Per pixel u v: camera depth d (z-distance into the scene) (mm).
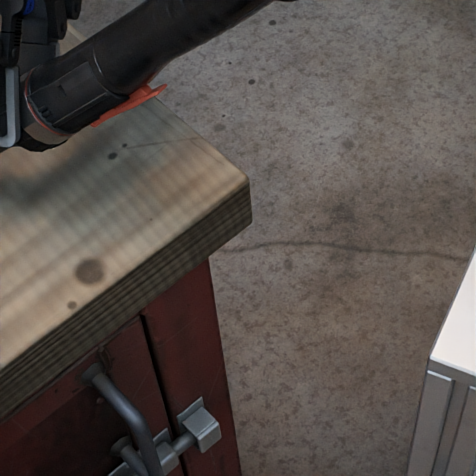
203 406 804
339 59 1642
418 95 1599
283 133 1573
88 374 652
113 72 487
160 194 596
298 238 1478
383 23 1677
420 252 1458
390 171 1529
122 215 590
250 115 1593
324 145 1558
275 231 1485
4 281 571
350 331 1400
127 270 573
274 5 1707
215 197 593
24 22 547
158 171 604
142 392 723
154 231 583
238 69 1640
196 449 850
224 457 905
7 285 570
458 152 1542
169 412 783
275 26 1683
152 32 471
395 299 1422
